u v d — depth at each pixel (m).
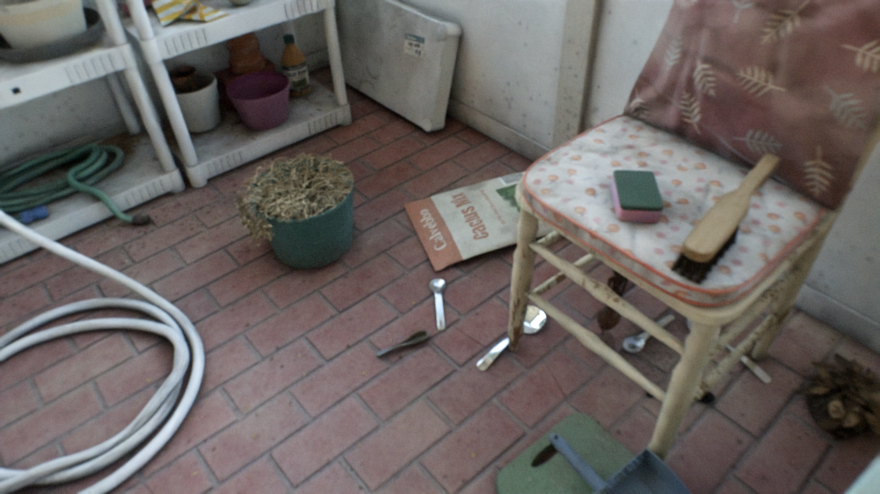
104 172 1.816
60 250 1.451
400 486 1.151
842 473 1.138
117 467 1.196
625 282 1.265
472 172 1.915
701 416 1.243
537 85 1.784
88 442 1.240
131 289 1.508
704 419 1.236
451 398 1.294
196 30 1.650
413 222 1.725
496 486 1.122
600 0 1.481
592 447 1.167
